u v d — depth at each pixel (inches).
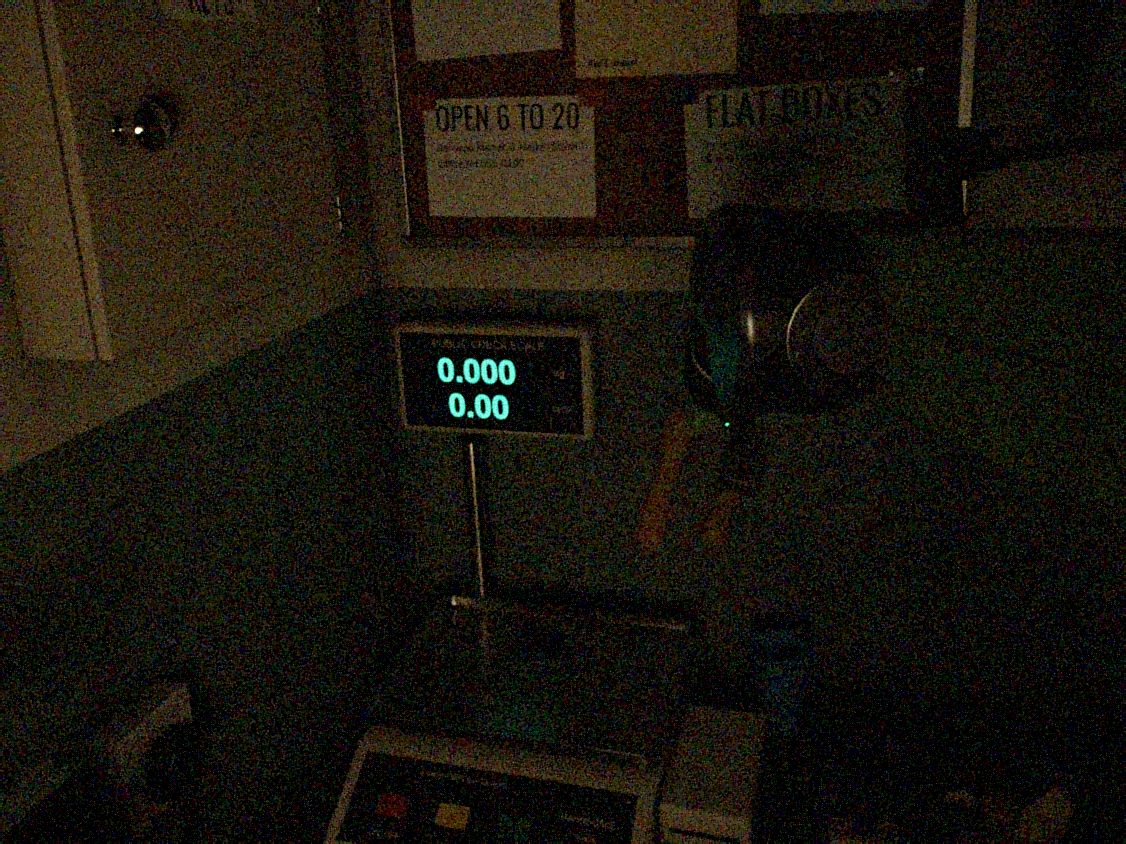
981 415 14.25
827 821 38.03
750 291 18.35
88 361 30.68
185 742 32.10
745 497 46.49
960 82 38.71
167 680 33.83
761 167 41.93
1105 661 43.59
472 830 36.33
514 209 45.62
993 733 43.25
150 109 26.77
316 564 44.18
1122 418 10.87
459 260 47.58
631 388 46.73
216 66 31.41
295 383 42.06
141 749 31.51
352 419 46.93
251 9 33.06
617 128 43.29
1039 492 42.53
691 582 48.45
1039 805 36.79
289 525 41.96
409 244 47.39
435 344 44.57
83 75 26.08
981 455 14.39
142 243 28.42
